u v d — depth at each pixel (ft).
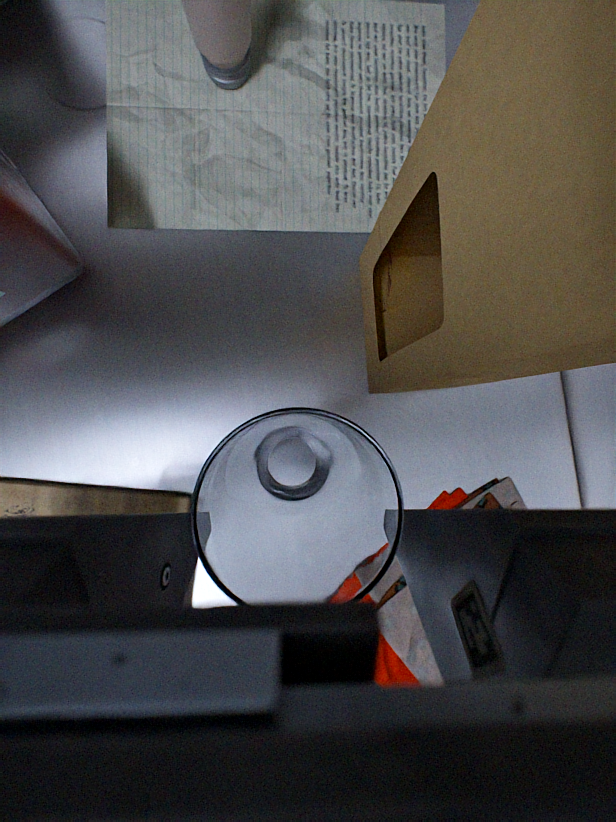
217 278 0.921
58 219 0.896
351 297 0.943
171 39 0.914
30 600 0.168
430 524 0.337
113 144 0.903
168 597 0.345
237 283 0.924
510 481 0.963
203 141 0.918
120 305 0.905
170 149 0.912
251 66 0.927
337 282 0.941
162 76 0.912
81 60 0.902
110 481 0.901
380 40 0.950
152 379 0.909
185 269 0.916
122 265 0.906
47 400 0.892
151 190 0.909
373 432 0.945
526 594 0.198
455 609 0.283
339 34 0.943
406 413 0.951
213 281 0.920
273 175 0.929
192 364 0.916
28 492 0.855
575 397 0.951
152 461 0.908
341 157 0.941
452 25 0.966
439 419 0.957
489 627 0.233
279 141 0.931
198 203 0.916
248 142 0.925
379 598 0.892
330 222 0.938
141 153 0.908
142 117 0.908
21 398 0.888
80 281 0.899
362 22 0.947
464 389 0.962
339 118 0.941
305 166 0.935
